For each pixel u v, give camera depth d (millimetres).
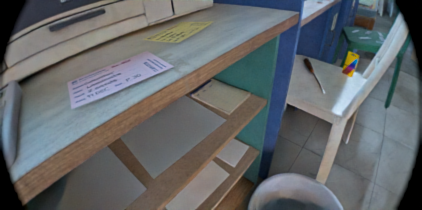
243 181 818
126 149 414
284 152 1020
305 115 1233
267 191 608
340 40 1421
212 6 454
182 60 215
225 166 621
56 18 216
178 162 377
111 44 289
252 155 647
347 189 812
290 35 466
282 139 1092
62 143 125
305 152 1005
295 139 1084
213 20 345
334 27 1016
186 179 346
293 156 994
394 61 1749
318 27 906
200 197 542
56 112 156
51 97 177
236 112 483
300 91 724
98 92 171
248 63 494
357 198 770
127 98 163
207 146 404
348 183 834
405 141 962
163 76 189
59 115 152
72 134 131
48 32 212
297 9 420
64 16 224
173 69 199
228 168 614
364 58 1820
